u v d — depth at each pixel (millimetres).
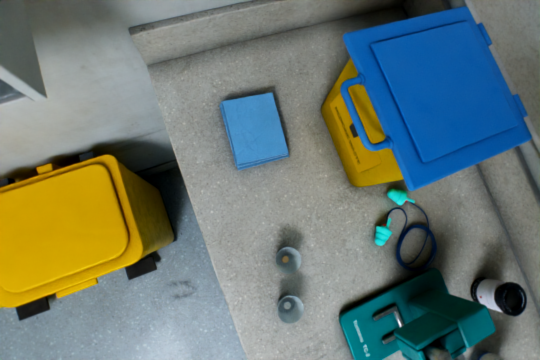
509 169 581
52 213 741
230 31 563
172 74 575
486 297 554
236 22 543
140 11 454
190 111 568
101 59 524
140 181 1025
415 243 595
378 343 530
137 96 695
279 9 552
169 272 1327
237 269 529
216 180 552
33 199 739
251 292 526
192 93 575
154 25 483
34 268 711
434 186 626
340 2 599
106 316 1249
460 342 419
